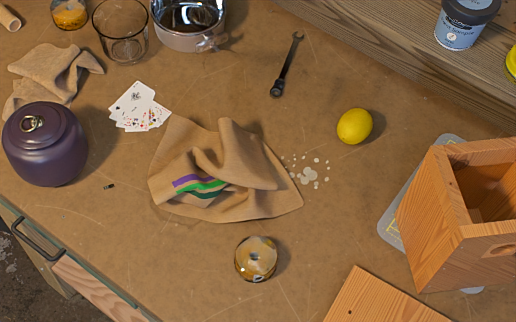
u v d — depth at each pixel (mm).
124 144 1033
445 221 785
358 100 1092
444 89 1082
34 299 1816
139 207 975
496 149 805
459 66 886
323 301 906
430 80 1088
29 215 963
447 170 786
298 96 1093
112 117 1058
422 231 865
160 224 961
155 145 1034
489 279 896
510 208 870
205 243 947
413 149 1043
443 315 901
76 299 1819
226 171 939
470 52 899
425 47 902
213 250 941
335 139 1049
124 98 1078
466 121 1075
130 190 990
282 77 1107
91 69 1107
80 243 941
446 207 778
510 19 903
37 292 1827
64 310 1802
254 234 957
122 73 1108
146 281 914
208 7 1191
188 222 964
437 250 821
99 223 959
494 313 905
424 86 1107
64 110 945
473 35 870
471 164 831
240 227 962
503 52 900
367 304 891
